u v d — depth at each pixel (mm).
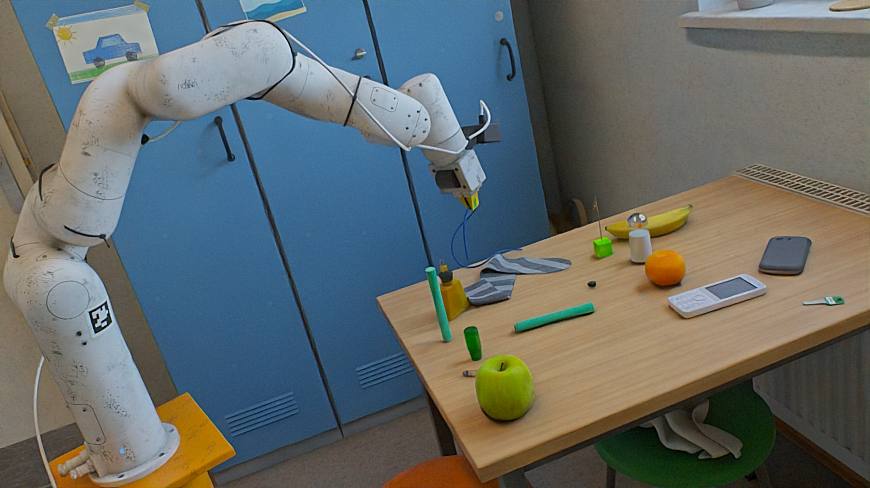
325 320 2053
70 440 2296
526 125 2060
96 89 905
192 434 1024
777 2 1524
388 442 2149
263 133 1845
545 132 2670
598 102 2243
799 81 1427
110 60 1688
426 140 1182
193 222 1859
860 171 1354
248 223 1903
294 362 2063
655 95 1928
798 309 985
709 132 1756
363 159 1945
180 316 1922
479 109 2003
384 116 1050
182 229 1856
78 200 873
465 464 1282
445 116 1167
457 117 1990
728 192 1414
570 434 860
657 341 990
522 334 1089
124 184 914
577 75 2319
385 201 2000
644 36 1890
